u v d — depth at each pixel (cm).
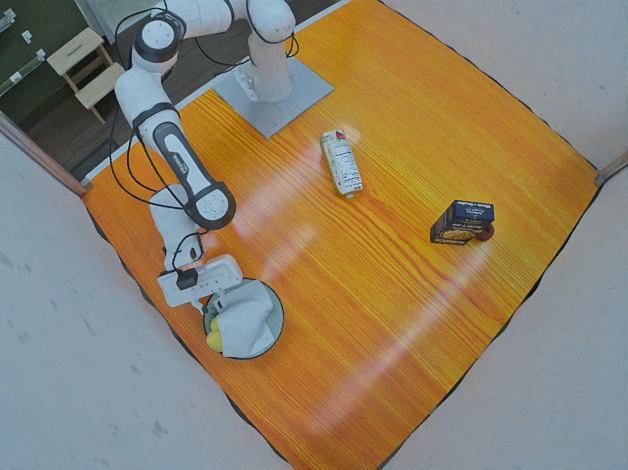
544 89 112.2
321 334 96.1
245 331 88.5
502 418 59.3
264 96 117.1
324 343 95.4
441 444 69.8
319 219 106.9
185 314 97.4
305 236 105.1
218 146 114.9
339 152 104.3
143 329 76.7
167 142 73.0
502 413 60.9
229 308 91.2
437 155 114.6
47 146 208.9
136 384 51.0
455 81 125.4
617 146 102.2
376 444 86.8
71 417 31.1
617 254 67.7
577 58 93.8
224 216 76.1
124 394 45.0
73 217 90.5
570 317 67.3
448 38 128.9
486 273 101.9
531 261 103.1
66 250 66.5
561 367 54.8
